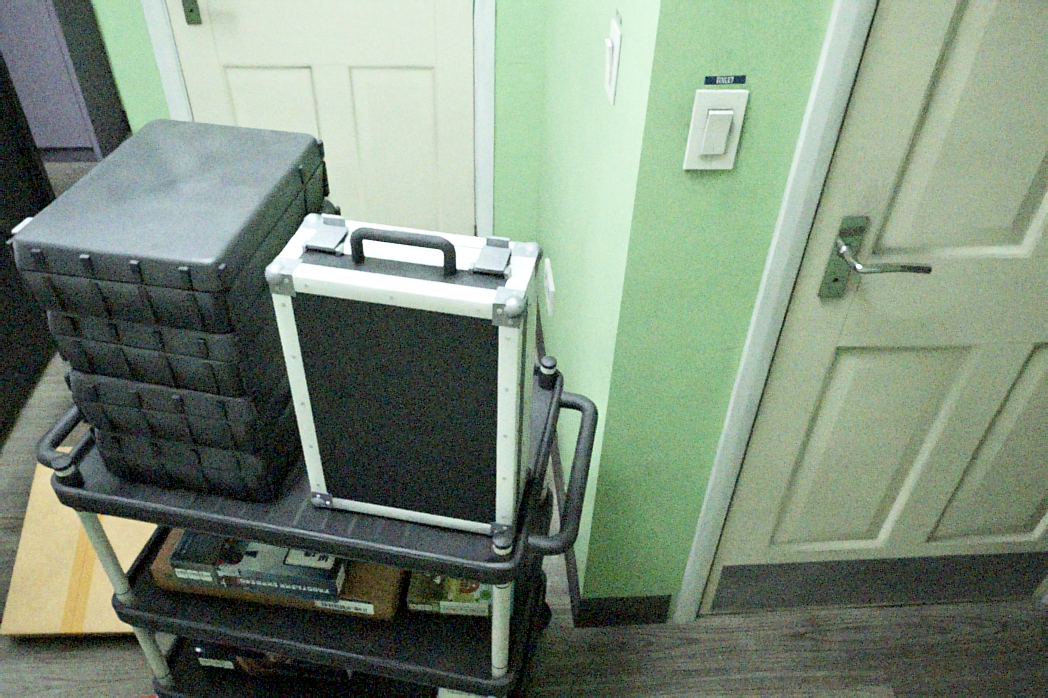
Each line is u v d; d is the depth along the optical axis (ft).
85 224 3.227
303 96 7.850
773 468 5.315
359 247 3.086
